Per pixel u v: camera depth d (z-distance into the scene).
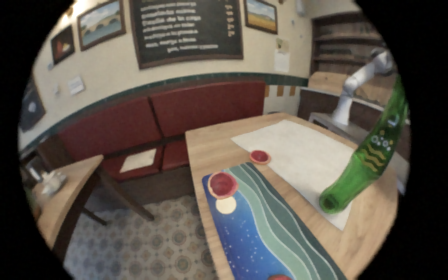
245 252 0.108
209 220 0.161
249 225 0.143
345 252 0.054
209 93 0.852
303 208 0.146
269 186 0.202
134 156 0.783
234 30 0.684
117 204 0.698
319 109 1.093
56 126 0.476
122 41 0.484
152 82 0.739
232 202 0.184
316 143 0.305
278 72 1.041
